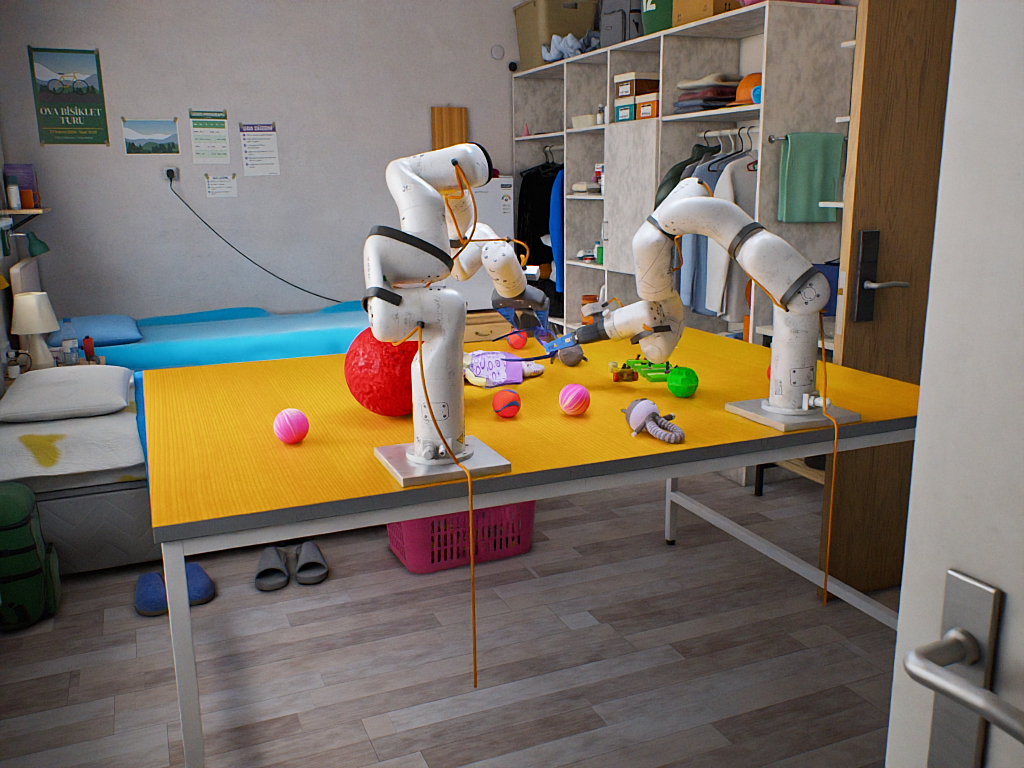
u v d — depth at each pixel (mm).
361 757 2143
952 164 587
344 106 5495
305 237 5565
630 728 2241
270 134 5360
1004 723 522
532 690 2414
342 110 5495
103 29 4914
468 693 2404
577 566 3185
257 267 5489
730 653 2588
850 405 2051
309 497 1499
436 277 1610
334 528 1504
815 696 2369
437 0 5583
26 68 4813
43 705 2380
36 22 4788
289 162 5436
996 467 582
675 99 4313
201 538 1422
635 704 2343
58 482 2988
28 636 2746
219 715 2322
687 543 3372
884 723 2249
